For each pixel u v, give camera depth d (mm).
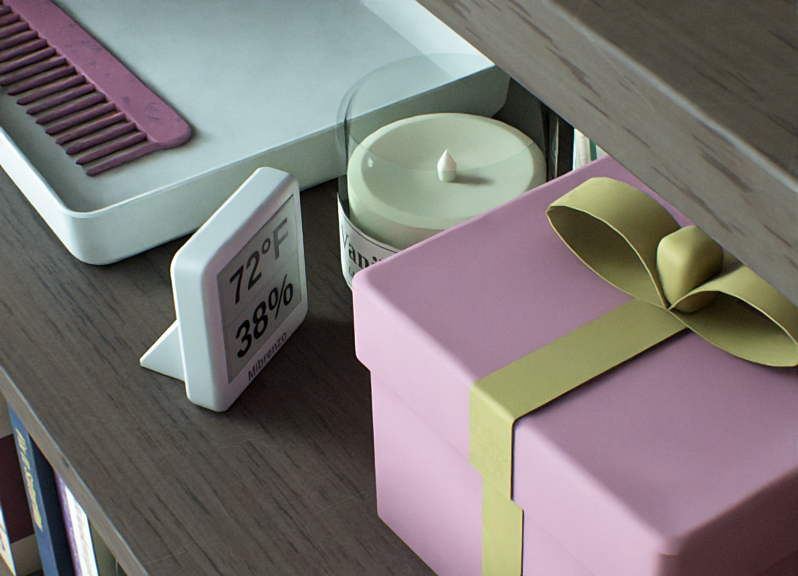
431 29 821
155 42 834
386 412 578
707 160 246
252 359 660
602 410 507
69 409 659
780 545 498
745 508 478
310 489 626
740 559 489
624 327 530
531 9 270
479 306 541
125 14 853
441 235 566
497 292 545
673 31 259
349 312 695
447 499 567
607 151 266
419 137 679
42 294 708
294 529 613
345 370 671
